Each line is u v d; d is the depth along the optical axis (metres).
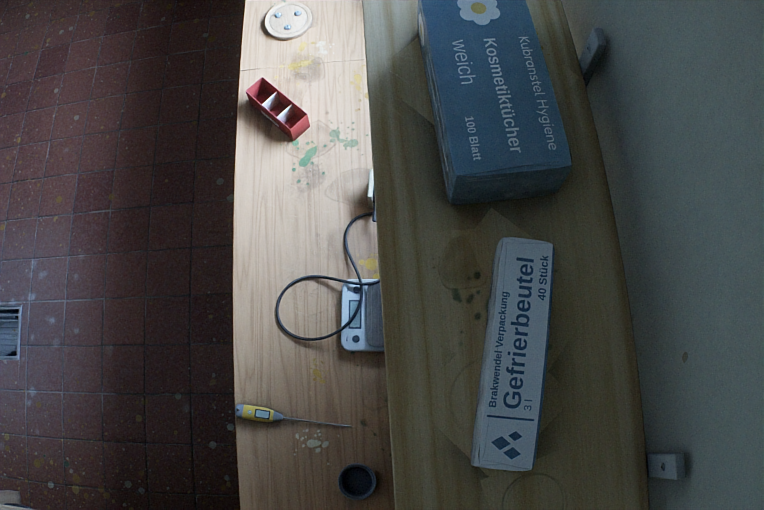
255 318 1.444
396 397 0.547
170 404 2.249
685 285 0.488
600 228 0.596
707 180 0.438
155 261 2.435
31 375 2.278
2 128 2.673
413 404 0.545
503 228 0.597
